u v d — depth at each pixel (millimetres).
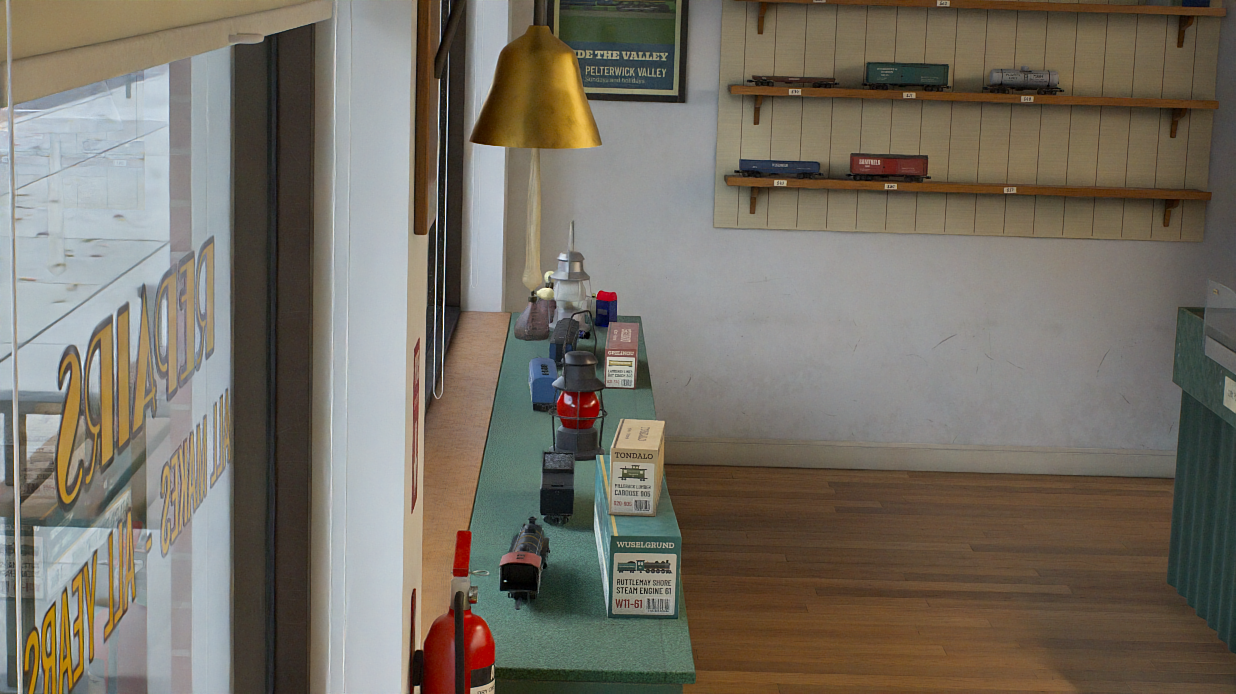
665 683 3600
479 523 4480
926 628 5803
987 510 7072
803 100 7358
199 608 3152
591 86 7345
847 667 5464
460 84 6905
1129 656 5623
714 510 6960
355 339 3085
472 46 6929
